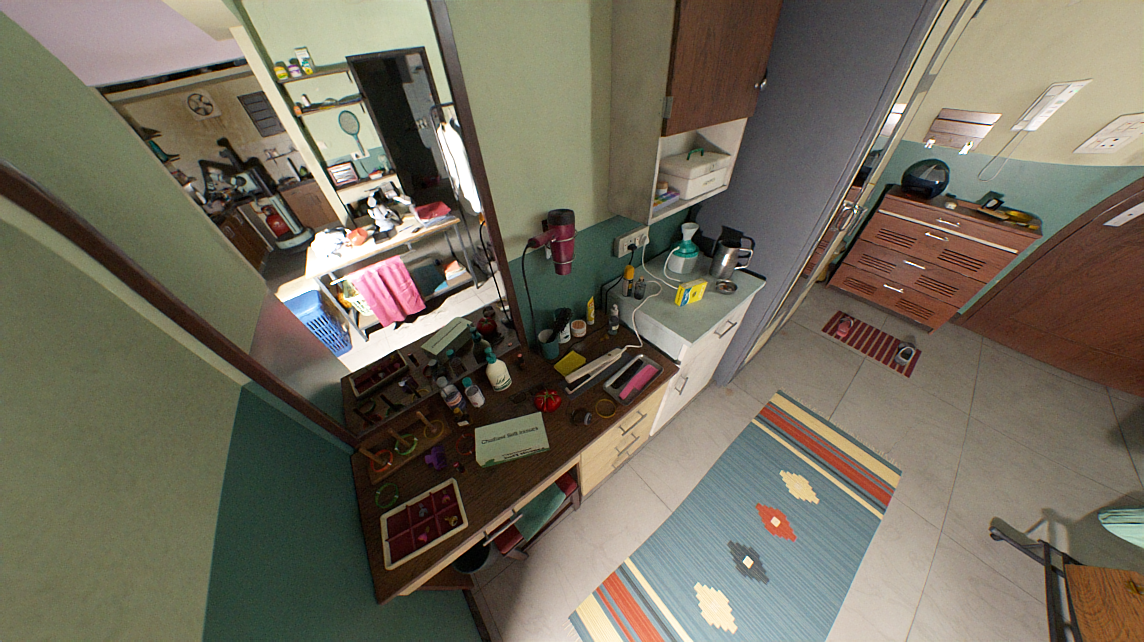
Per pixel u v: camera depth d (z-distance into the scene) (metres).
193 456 0.390
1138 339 1.224
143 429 0.337
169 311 0.408
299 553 0.481
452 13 0.456
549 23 0.551
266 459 0.534
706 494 1.288
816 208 0.869
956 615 0.844
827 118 0.735
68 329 0.299
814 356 1.785
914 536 1.037
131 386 0.347
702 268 1.204
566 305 1.125
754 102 0.812
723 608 0.987
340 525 0.636
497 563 1.179
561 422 0.875
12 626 0.183
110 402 0.311
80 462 0.256
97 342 0.327
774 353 1.841
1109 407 1.268
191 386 0.449
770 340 1.926
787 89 0.776
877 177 1.148
